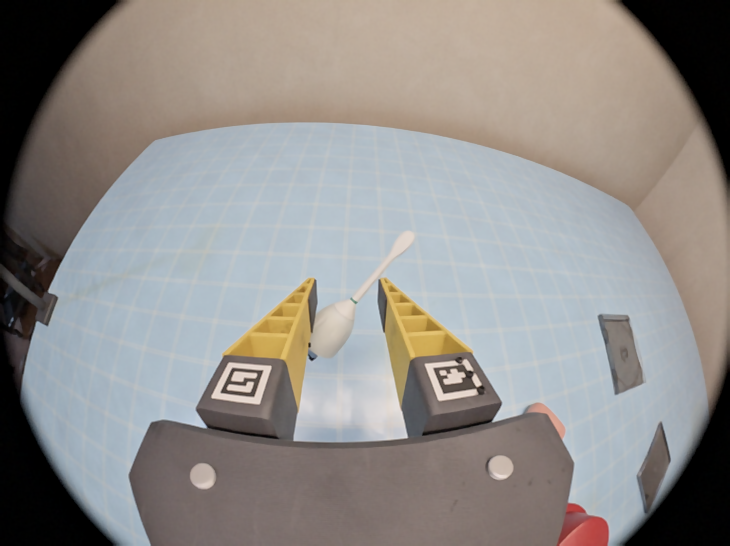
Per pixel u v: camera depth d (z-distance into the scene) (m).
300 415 0.195
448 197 0.392
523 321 0.275
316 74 0.462
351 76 0.472
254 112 0.532
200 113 0.498
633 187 0.623
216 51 0.358
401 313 0.109
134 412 0.155
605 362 0.248
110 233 0.273
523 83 0.435
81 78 0.213
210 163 0.389
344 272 0.285
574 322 0.282
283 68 0.438
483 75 0.442
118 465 0.113
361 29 0.367
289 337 0.079
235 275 0.265
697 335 0.339
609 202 0.576
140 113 0.430
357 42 0.396
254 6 0.282
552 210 0.436
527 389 0.225
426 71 0.455
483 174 0.460
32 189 0.403
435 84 0.483
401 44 0.398
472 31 0.346
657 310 0.328
